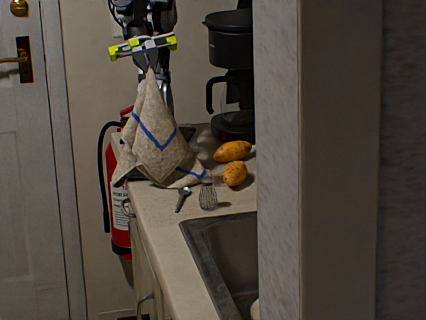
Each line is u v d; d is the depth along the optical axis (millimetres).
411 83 731
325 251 754
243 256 2262
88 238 3455
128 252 3318
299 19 691
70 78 3252
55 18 3162
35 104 3259
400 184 758
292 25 710
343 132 723
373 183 743
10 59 3128
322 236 749
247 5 3047
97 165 3371
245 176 2428
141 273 2811
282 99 758
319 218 743
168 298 1941
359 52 705
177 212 2290
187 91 3349
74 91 3269
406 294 793
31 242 3418
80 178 3375
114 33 3230
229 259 2257
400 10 710
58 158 3323
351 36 700
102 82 3278
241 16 2649
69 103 3279
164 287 1984
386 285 786
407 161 753
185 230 2193
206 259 2065
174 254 2097
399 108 736
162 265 2053
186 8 3252
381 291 787
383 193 758
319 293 765
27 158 3315
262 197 857
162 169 2401
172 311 1904
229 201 2340
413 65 727
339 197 741
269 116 803
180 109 3365
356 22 697
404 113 738
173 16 2656
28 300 3490
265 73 800
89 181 3385
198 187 2425
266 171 832
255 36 820
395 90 731
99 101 3298
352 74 710
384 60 721
